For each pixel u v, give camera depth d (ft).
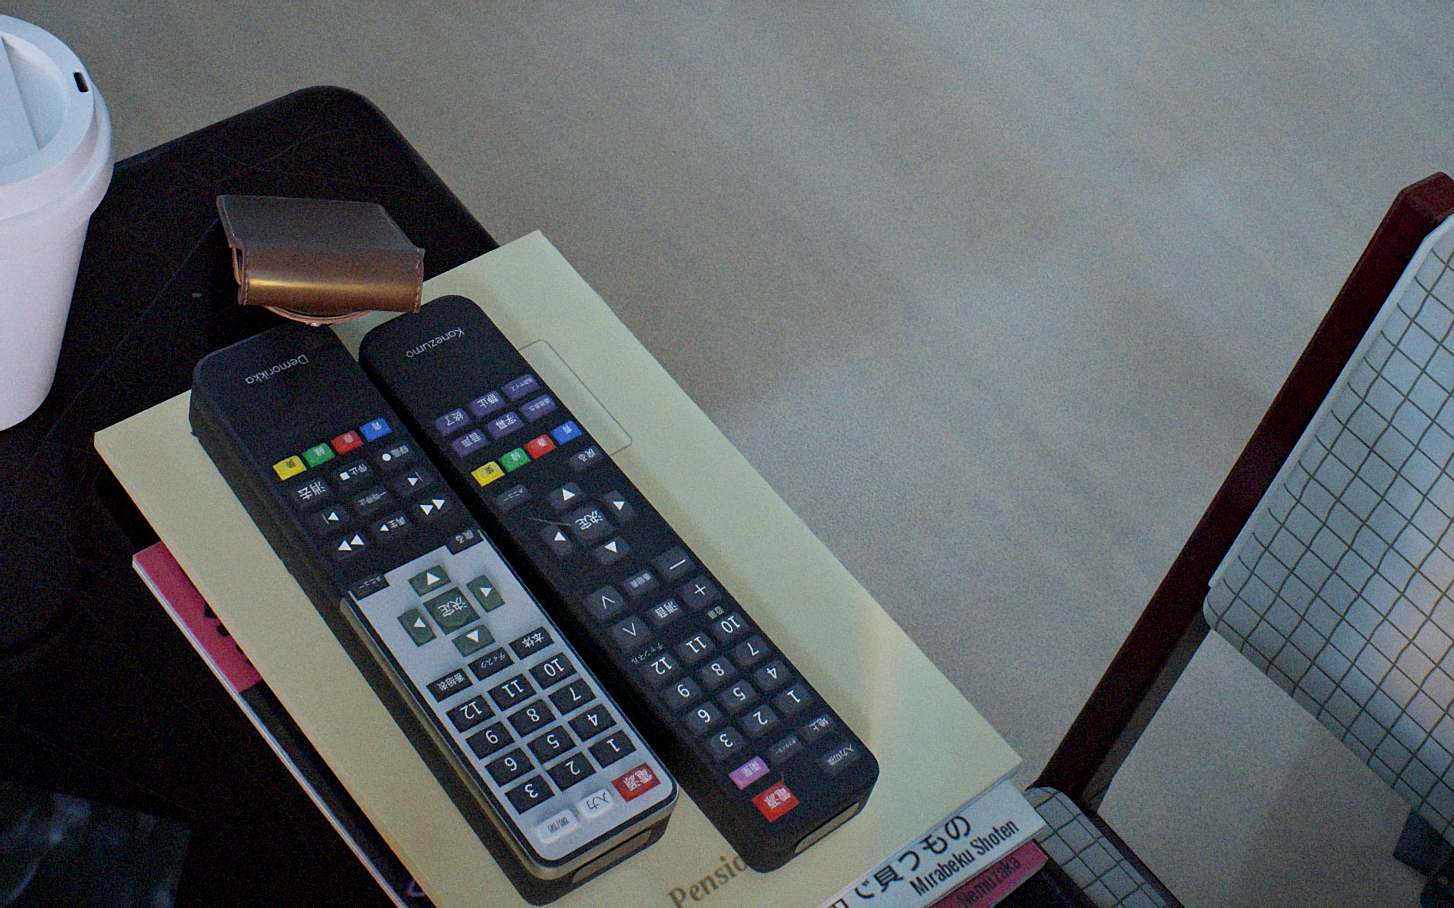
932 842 2.600
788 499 5.412
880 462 5.548
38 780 2.442
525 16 6.345
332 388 2.717
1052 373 5.866
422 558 2.582
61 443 2.753
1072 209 6.295
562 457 2.736
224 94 5.898
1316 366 3.431
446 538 2.608
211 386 2.678
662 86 6.275
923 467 5.566
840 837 2.553
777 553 2.808
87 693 2.530
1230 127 6.670
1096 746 3.826
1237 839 5.015
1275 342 6.112
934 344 5.848
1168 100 6.692
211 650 2.584
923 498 5.500
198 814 2.461
